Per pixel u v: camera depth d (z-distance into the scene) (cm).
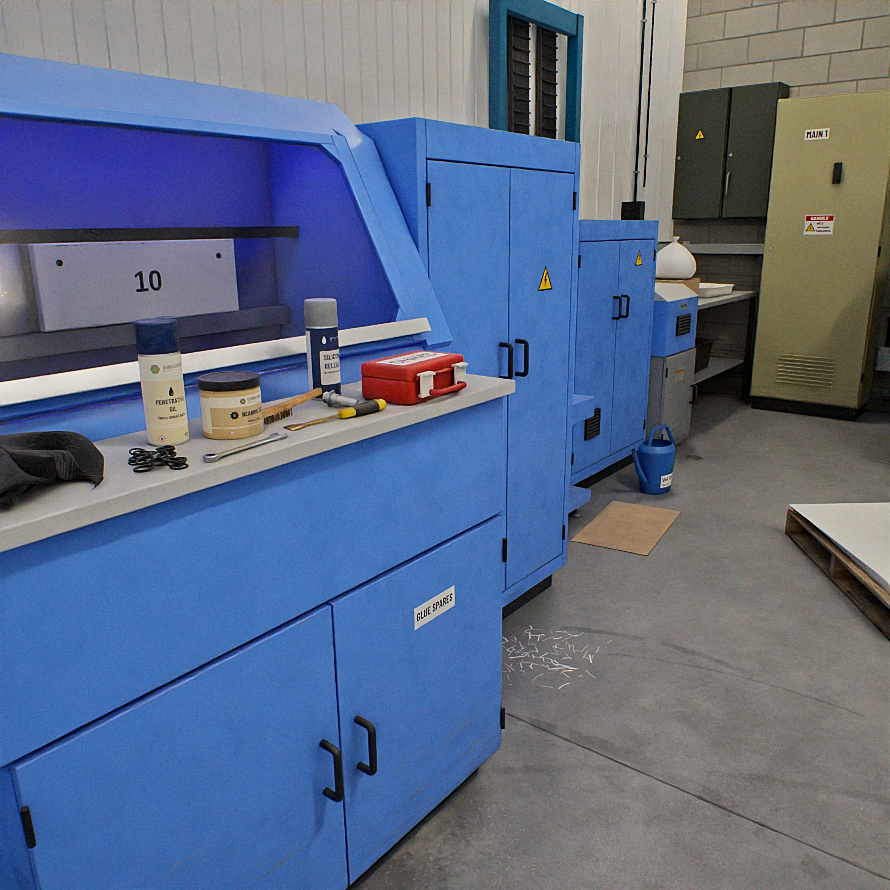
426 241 209.5
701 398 649.7
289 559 131.0
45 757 101.2
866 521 333.7
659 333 455.2
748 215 595.1
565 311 276.0
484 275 233.3
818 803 193.0
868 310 542.8
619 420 437.1
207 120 170.6
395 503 151.1
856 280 543.2
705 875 172.0
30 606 96.6
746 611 290.4
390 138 205.0
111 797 110.3
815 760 208.7
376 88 483.5
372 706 155.5
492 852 179.5
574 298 279.6
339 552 140.6
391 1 480.8
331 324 151.1
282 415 139.6
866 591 301.2
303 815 144.2
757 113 574.5
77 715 104.2
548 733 221.9
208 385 123.9
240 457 116.4
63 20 330.9
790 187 556.0
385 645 155.6
